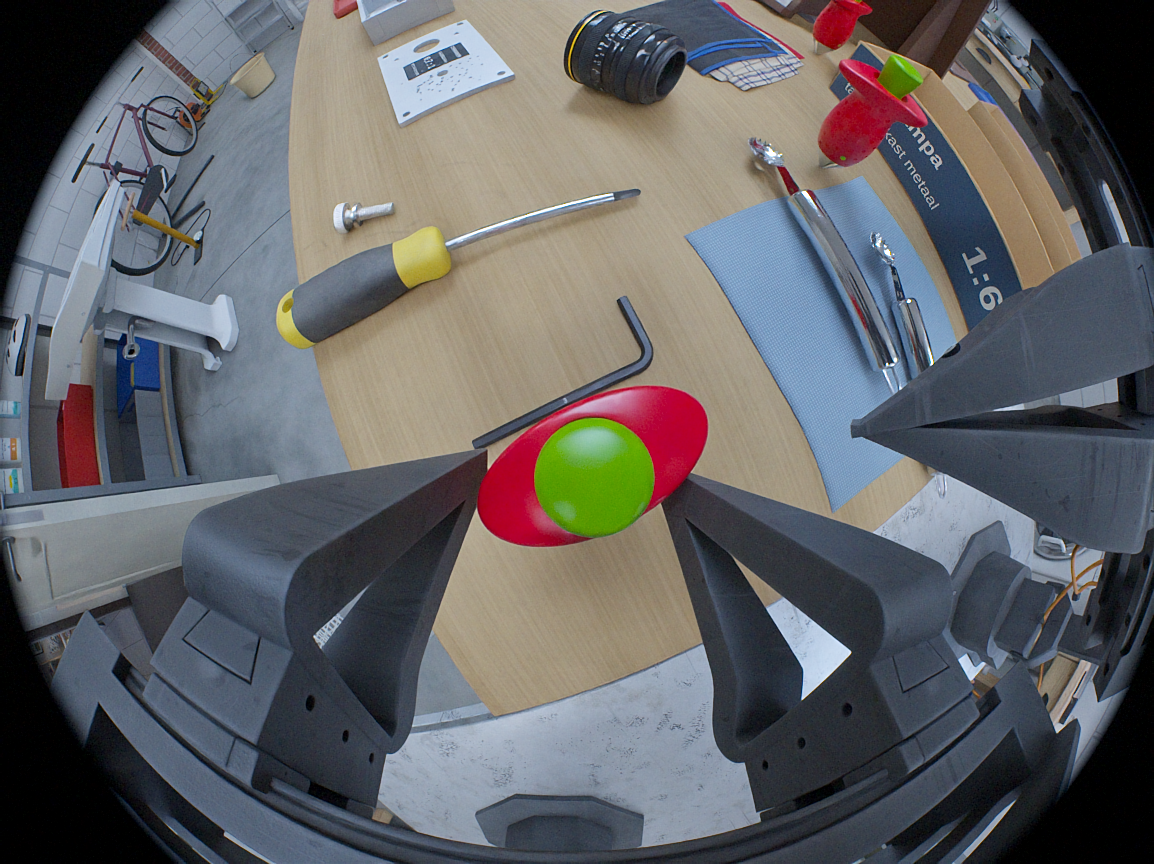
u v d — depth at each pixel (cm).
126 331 47.5
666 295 17.8
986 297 14.8
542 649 17.6
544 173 17.9
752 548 6.2
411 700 5.5
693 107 17.9
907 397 5.3
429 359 17.8
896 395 6.4
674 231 17.8
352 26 18.1
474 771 28.2
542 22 18.0
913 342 16.3
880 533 28.6
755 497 7.6
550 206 16.8
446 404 17.7
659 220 17.9
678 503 9.5
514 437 17.7
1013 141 13.0
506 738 28.3
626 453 6.4
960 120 12.6
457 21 18.0
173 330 73.2
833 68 18.1
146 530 47.1
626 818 27.3
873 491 17.8
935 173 14.0
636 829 27.3
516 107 17.9
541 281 17.8
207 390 97.4
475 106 17.9
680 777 28.3
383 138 17.9
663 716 28.4
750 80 17.5
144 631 95.5
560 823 26.1
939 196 14.9
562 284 17.8
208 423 97.3
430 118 17.9
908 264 17.8
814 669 28.4
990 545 27.7
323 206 17.8
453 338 17.8
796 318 17.8
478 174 17.8
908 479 17.8
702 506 8.2
